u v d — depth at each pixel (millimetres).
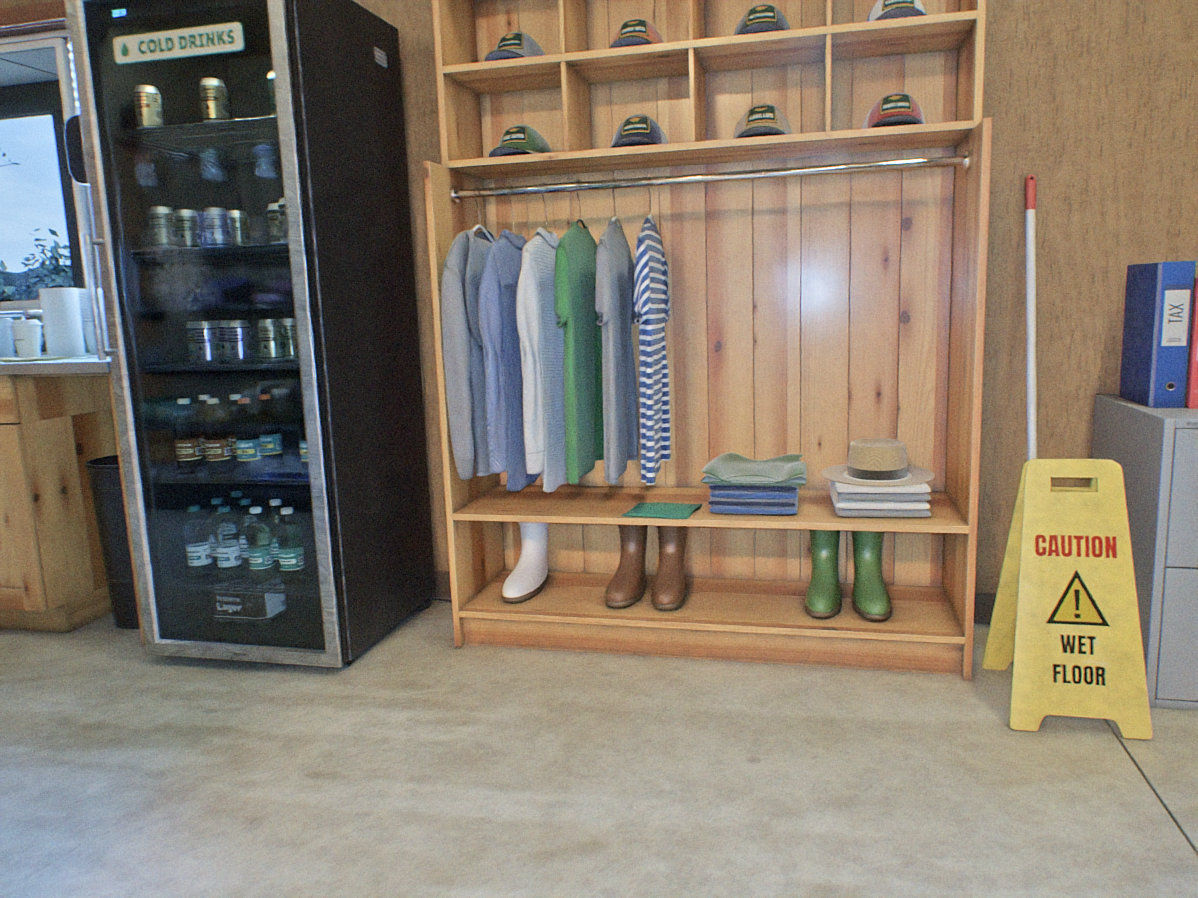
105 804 1873
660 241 2542
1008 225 2504
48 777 1992
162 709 2316
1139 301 2294
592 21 2663
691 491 2772
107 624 2974
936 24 2209
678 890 1537
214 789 1917
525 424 2391
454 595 2628
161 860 1673
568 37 2458
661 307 2537
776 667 2443
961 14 2178
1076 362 2522
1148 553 2119
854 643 2401
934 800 1780
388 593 2740
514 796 1848
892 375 2632
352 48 2511
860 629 2380
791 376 2701
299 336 2318
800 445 2744
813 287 2643
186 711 2299
